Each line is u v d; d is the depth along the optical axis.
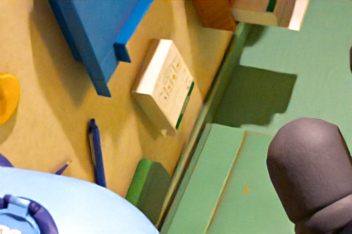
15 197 0.367
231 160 0.854
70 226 0.358
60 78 0.590
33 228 0.359
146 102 0.732
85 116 0.641
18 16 0.517
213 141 0.878
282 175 0.099
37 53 0.550
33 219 0.361
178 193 0.854
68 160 0.627
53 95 0.584
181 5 0.797
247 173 0.846
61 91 0.595
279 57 0.991
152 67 0.722
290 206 0.099
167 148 0.836
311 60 0.973
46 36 0.558
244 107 0.953
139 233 0.375
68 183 0.393
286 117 0.925
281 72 0.973
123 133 0.720
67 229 0.356
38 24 0.544
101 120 0.671
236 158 0.860
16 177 0.399
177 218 0.824
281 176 0.099
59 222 0.359
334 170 0.096
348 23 0.997
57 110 0.595
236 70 0.997
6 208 0.371
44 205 0.368
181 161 0.870
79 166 0.647
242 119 0.942
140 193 0.746
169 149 0.842
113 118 0.694
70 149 0.627
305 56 0.980
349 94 0.920
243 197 0.827
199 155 0.872
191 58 0.854
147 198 0.745
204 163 0.862
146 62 0.728
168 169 0.850
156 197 0.767
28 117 0.555
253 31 1.035
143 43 0.725
